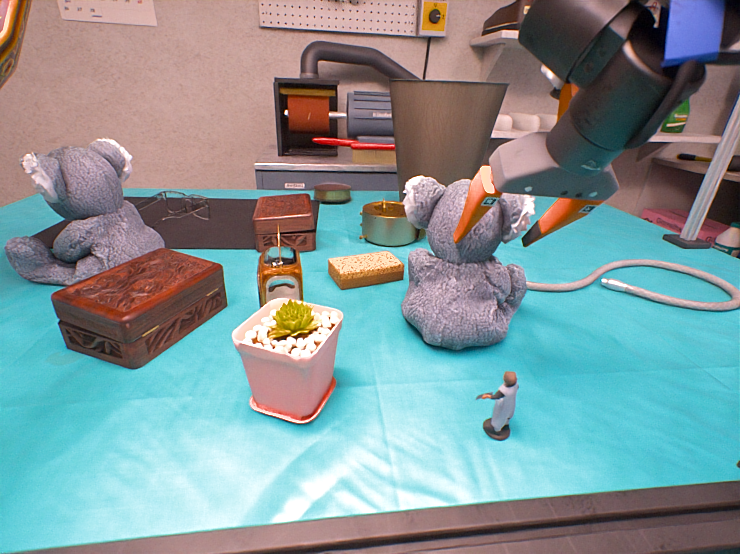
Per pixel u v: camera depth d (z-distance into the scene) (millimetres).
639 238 862
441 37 1455
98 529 267
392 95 874
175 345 452
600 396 404
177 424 349
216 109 1491
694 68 217
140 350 410
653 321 544
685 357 471
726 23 208
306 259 688
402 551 231
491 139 1666
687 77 218
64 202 524
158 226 798
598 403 395
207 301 497
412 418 366
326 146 1492
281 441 337
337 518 239
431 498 296
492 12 1460
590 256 754
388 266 606
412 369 430
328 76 1487
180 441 333
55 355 428
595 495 261
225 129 1525
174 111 1478
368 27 1413
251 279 610
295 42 1426
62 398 373
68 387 386
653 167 1791
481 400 391
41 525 269
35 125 1446
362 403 381
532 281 644
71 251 549
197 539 226
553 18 246
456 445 341
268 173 1214
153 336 422
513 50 1525
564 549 229
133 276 462
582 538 235
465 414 374
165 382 397
